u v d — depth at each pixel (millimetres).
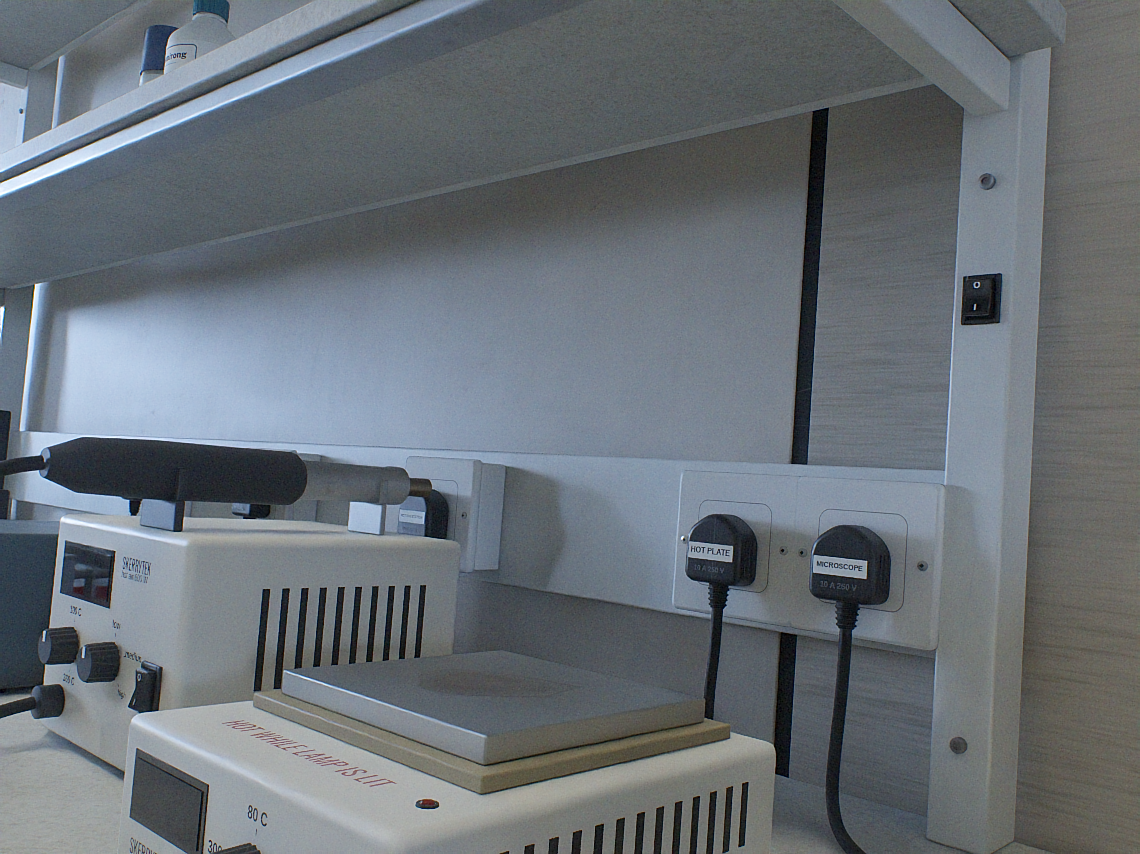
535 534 747
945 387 567
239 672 494
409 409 892
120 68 1398
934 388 571
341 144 723
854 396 604
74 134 757
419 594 574
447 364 862
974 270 514
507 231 827
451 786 329
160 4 1329
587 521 714
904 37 439
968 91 490
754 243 662
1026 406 515
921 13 434
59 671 562
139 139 698
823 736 597
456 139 694
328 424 975
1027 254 514
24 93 1517
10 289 1494
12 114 1688
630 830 352
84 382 1381
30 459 468
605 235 752
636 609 700
